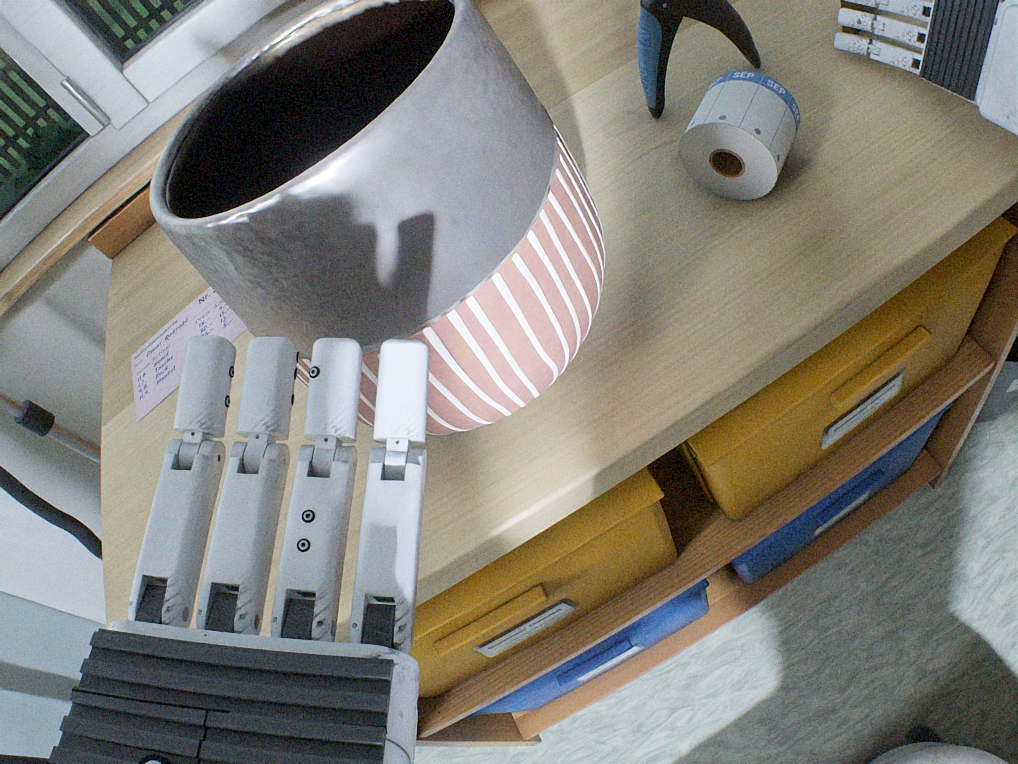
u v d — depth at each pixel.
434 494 0.394
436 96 0.224
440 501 0.389
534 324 0.302
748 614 1.081
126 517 0.500
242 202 0.349
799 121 0.393
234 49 0.733
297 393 0.489
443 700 0.749
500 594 0.551
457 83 0.229
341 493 0.163
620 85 0.532
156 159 0.710
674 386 0.367
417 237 0.244
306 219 0.225
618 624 0.719
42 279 0.768
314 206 0.222
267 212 0.221
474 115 0.239
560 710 1.029
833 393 0.549
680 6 0.408
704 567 0.714
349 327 0.267
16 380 0.849
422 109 0.221
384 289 0.254
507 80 0.259
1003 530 0.957
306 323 0.267
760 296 0.374
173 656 0.125
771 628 1.053
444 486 0.394
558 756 1.077
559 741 1.091
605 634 0.719
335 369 0.175
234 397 0.519
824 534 1.007
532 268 0.286
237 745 0.114
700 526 0.741
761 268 0.384
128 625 0.133
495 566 0.552
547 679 0.859
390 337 0.273
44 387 0.882
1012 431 1.029
